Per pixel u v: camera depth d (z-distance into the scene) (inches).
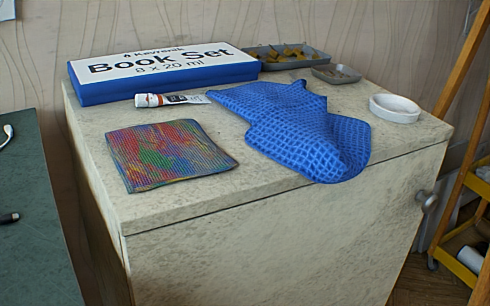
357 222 20.99
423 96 46.37
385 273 26.45
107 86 20.79
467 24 44.49
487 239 55.79
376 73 40.07
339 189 18.70
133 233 13.83
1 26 21.33
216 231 15.92
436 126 21.82
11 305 11.34
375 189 20.36
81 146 19.92
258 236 17.35
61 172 28.20
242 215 16.22
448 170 56.39
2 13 20.71
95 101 20.93
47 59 23.97
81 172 22.72
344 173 16.63
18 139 20.55
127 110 20.71
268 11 30.56
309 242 19.54
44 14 22.49
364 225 21.54
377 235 22.94
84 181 22.13
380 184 20.40
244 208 16.08
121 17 25.24
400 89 43.35
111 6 24.53
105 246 19.68
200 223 15.28
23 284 12.20
